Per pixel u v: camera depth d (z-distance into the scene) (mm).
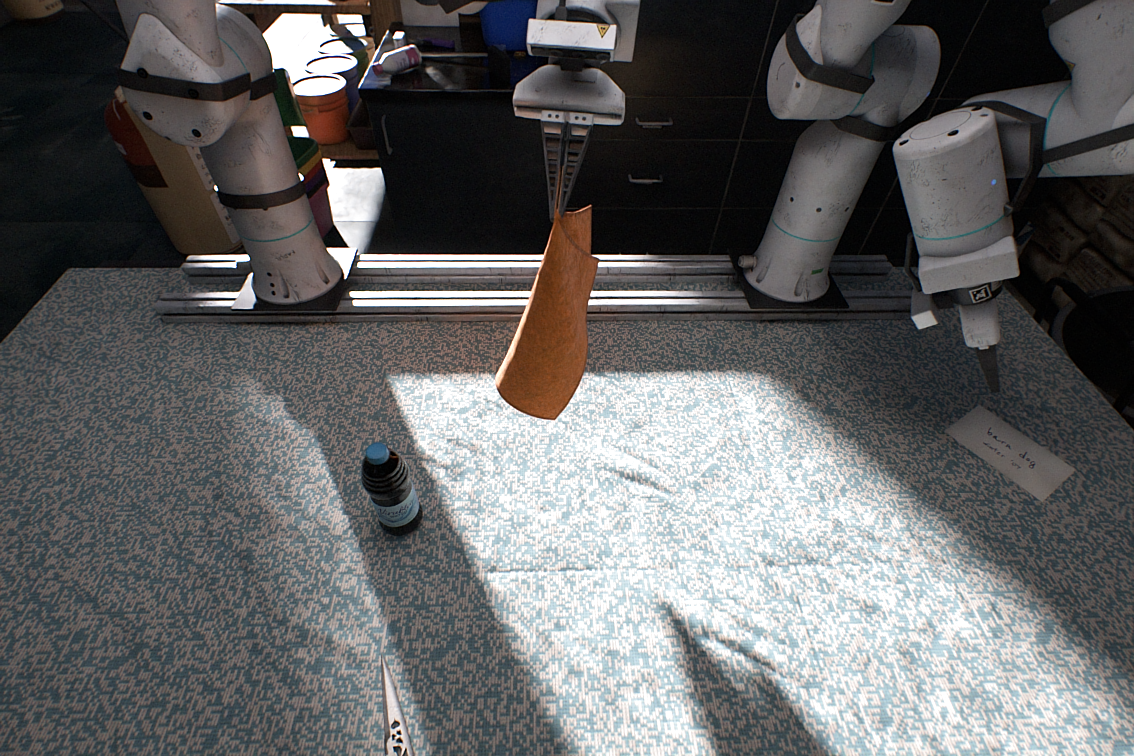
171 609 686
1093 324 1632
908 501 809
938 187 638
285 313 1025
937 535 774
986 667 661
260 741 596
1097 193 2170
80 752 587
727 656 663
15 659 645
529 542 754
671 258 1124
